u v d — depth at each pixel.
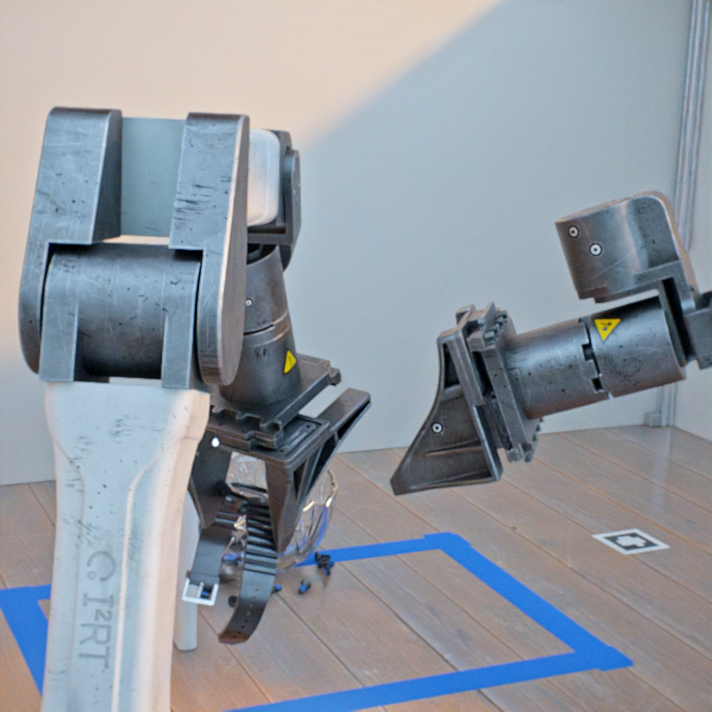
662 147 1.884
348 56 1.671
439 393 0.873
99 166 0.613
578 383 0.864
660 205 0.837
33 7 1.511
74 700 0.584
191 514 1.171
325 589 1.343
